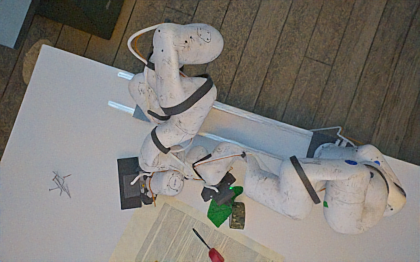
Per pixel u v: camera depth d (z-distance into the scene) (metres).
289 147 1.191
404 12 2.111
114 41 2.076
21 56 2.062
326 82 2.093
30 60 2.037
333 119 2.069
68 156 1.178
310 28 2.097
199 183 1.179
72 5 1.543
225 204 1.052
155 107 0.850
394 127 2.072
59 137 1.181
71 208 1.168
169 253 1.164
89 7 1.633
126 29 2.081
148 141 0.756
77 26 1.952
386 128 2.071
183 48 0.598
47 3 1.677
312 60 2.087
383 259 1.174
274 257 1.169
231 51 2.083
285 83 2.076
